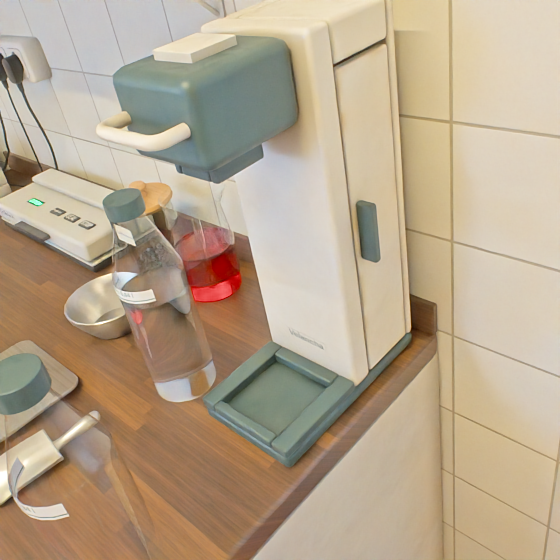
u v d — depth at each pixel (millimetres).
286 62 494
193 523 622
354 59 539
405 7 591
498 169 614
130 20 915
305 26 487
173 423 744
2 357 888
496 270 683
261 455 680
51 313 995
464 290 732
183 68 454
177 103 446
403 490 869
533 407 755
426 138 655
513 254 655
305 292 676
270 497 632
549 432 758
